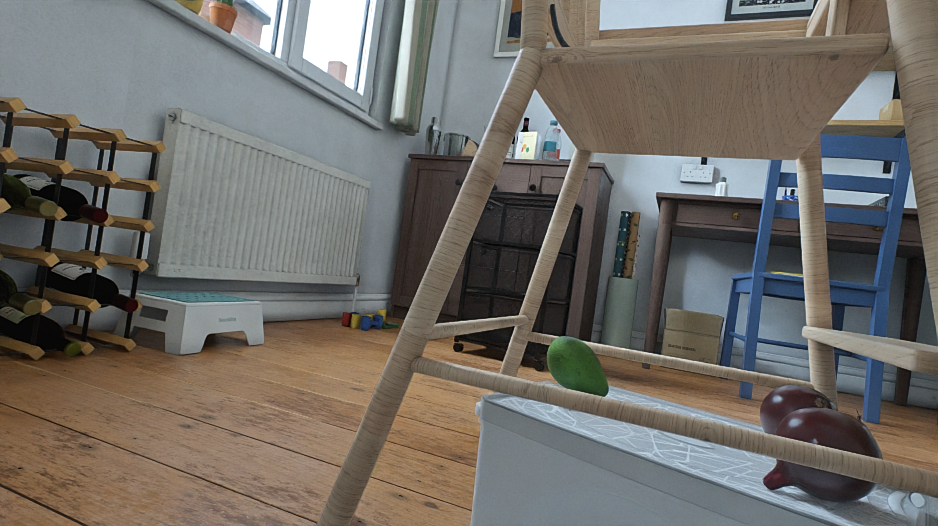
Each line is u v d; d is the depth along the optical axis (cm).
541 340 94.0
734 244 257.0
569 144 291.9
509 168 261.0
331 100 221.9
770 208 186.4
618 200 279.5
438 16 305.1
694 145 77.1
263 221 187.3
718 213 216.8
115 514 57.0
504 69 310.1
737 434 42.1
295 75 200.8
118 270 150.8
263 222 187.4
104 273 147.3
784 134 67.2
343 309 250.6
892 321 231.5
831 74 49.2
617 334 256.3
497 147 55.1
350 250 237.0
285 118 203.2
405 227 281.2
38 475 63.3
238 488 66.4
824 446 40.4
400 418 104.8
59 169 111.0
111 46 142.0
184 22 160.4
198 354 135.9
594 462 50.5
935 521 46.0
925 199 40.2
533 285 93.2
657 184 272.6
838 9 60.4
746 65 49.6
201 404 96.8
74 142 136.5
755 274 188.6
